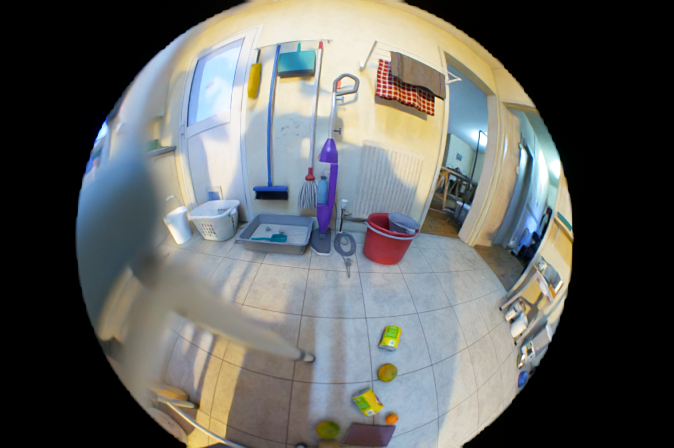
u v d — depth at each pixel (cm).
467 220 121.4
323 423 19.3
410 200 98.8
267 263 85.9
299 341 49.9
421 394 25.1
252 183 103.6
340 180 101.4
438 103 53.7
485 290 65.1
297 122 77.5
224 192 108.5
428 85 32.0
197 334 40.0
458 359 32.6
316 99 63.0
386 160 84.5
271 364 39.7
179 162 84.3
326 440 13.3
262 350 10.2
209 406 14.4
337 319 60.0
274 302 64.5
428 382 29.0
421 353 42.1
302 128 80.2
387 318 60.0
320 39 30.4
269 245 89.2
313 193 96.9
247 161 92.9
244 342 7.7
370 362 42.6
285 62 43.1
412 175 87.7
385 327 56.0
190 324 42.4
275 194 103.3
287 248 90.1
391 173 89.3
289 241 100.9
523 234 101.3
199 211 97.0
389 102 63.8
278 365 39.9
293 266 86.1
